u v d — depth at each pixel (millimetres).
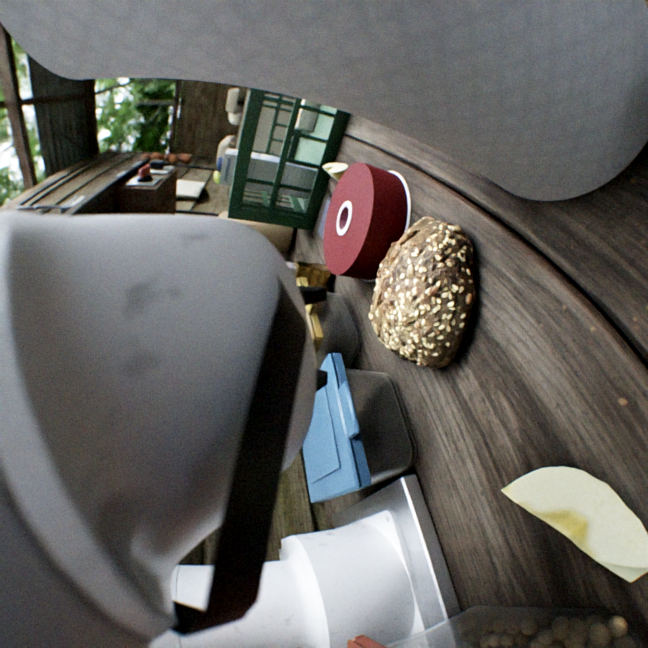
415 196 224
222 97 1404
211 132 1566
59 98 890
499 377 138
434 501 170
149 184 558
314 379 60
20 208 669
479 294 158
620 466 63
